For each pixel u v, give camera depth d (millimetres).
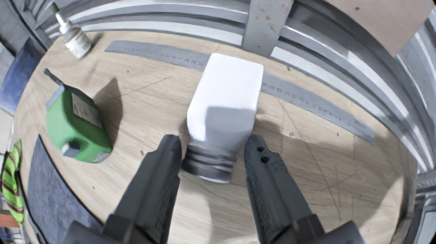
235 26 269
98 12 268
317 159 125
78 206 90
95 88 152
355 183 110
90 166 115
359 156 123
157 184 55
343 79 250
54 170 100
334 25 160
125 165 119
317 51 214
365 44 136
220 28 287
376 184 105
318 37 194
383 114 230
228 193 114
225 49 175
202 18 274
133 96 147
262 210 60
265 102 147
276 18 139
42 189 83
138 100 145
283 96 149
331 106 148
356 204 99
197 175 83
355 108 150
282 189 52
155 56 169
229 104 93
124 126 134
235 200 112
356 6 65
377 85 174
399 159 113
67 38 123
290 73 164
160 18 300
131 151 124
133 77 157
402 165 107
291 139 133
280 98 149
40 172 93
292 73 165
